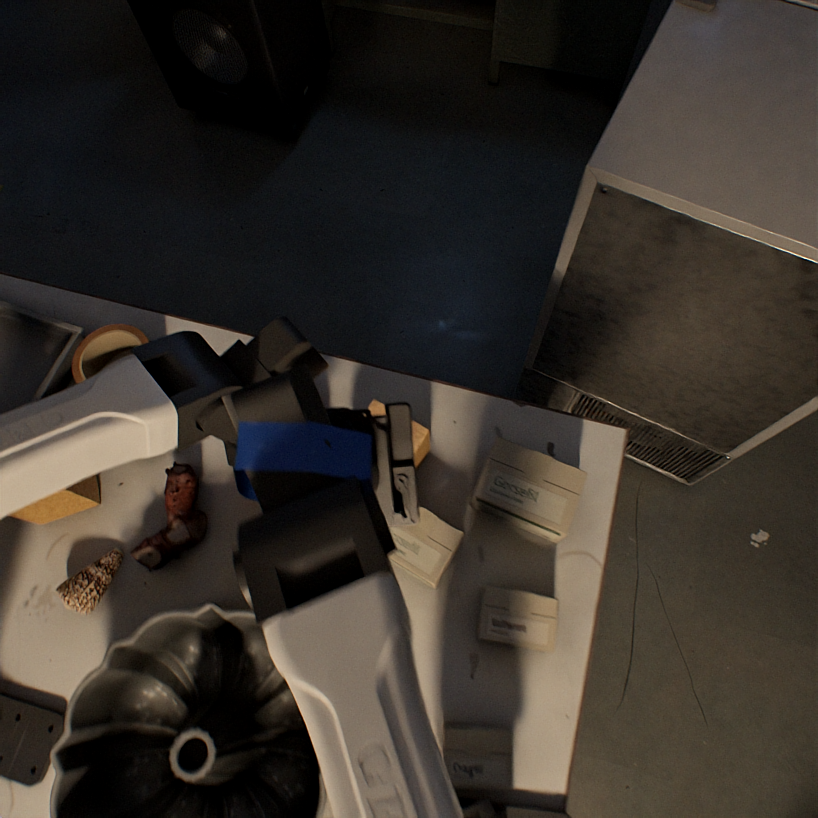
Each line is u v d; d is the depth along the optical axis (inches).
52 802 21.03
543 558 27.15
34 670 26.30
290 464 13.04
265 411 13.32
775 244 28.89
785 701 51.23
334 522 11.59
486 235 69.28
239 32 62.40
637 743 50.55
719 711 51.16
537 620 24.75
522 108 75.88
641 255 33.88
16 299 33.17
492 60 74.17
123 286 68.73
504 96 76.71
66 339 31.97
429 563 25.34
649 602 54.47
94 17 84.94
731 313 34.42
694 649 52.95
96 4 85.89
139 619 26.89
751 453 58.99
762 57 32.36
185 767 21.91
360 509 11.67
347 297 67.06
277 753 24.45
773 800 48.74
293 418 13.42
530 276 67.11
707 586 54.77
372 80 78.58
